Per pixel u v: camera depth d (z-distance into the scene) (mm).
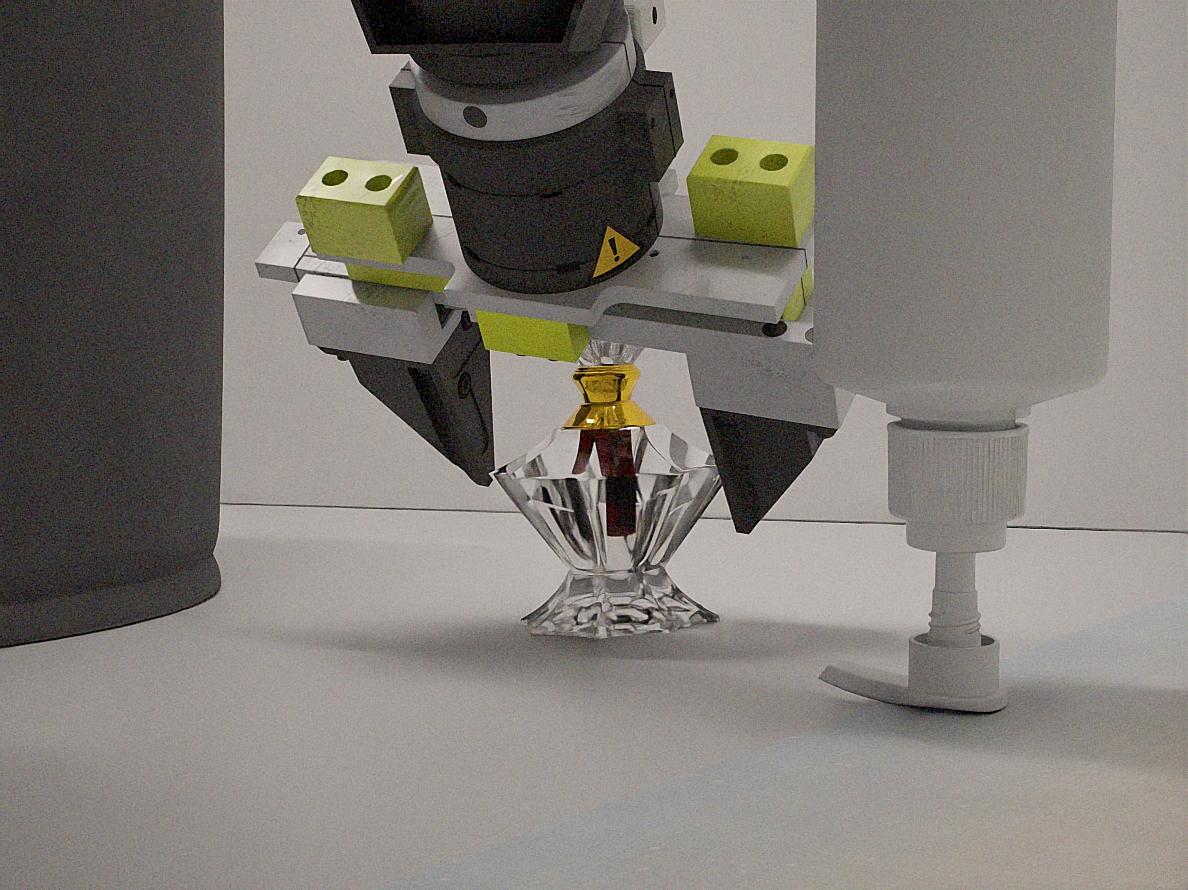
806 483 926
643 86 559
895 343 466
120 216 704
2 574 682
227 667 625
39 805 458
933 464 483
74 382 693
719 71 936
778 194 569
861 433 906
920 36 456
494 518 1010
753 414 595
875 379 470
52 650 675
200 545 763
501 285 588
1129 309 826
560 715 527
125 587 721
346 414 1098
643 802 426
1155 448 824
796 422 593
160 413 728
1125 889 349
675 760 470
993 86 454
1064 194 461
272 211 1119
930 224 460
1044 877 358
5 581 683
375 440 1087
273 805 447
